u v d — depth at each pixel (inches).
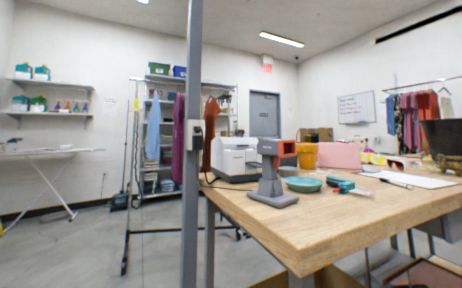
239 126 189.04
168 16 140.17
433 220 30.11
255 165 29.54
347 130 173.70
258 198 22.97
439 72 122.95
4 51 116.38
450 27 120.29
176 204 133.00
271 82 213.46
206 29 158.07
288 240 14.68
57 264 74.44
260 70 208.01
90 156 132.09
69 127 128.57
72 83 120.45
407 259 60.58
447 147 48.34
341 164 45.12
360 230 16.98
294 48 193.53
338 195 25.32
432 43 126.60
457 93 116.04
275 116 216.50
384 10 134.21
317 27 155.13
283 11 134.90
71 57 132.85
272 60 209.01
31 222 110.74
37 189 119.23
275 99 218.97
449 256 79.45
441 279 51.45
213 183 31.87
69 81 131.01
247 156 32.76
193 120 32.63
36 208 118.36
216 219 109.47
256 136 200.63
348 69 175.88
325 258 14.68
